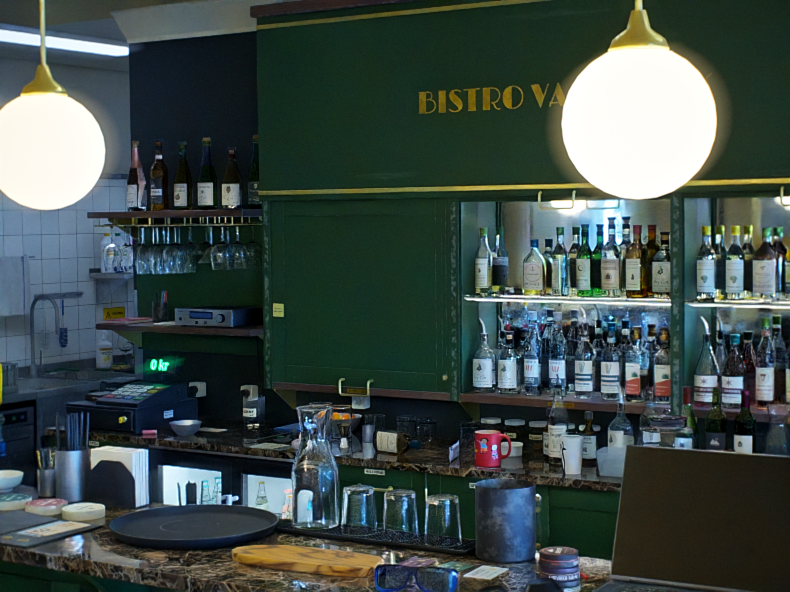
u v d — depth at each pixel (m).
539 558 2.500
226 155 6.438
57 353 8.821
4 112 3.038
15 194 3.054
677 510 2.507
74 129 3.027
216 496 5.732
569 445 5.000
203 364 6.570
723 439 4.956
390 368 5.807
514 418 5.726
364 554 2.709
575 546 4.961
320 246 5.961
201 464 5.845
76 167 3.033
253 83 6.337
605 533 4.898
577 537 4.956
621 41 2.344
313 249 5.981
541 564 2.491
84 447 3.398
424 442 5.764
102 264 9.011
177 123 6.581
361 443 5.756
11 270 8.407
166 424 6.239
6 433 7.643
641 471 2.560
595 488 4.884
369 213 5.818
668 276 5.229
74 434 3.353
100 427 6.167
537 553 2.779
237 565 2.709
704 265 5.151
